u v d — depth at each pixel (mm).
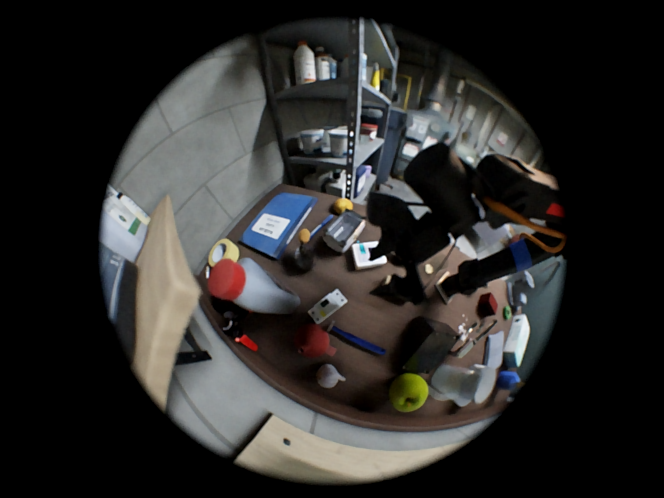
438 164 65
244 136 309
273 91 230
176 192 188
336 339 259
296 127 496
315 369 220
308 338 223
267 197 535
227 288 96
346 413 130
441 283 300
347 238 328
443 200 84
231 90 127
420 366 177
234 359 166
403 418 110
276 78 198
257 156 422
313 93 298
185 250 285
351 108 255
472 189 70
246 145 343
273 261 366
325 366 205
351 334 251
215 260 335
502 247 1314
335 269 349
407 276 142
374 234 404
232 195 412
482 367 109
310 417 108
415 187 94
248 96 193
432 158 73
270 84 198
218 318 240
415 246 140
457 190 70
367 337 257
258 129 338
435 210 104
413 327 243
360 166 790
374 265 334
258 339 252
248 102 214
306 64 147
